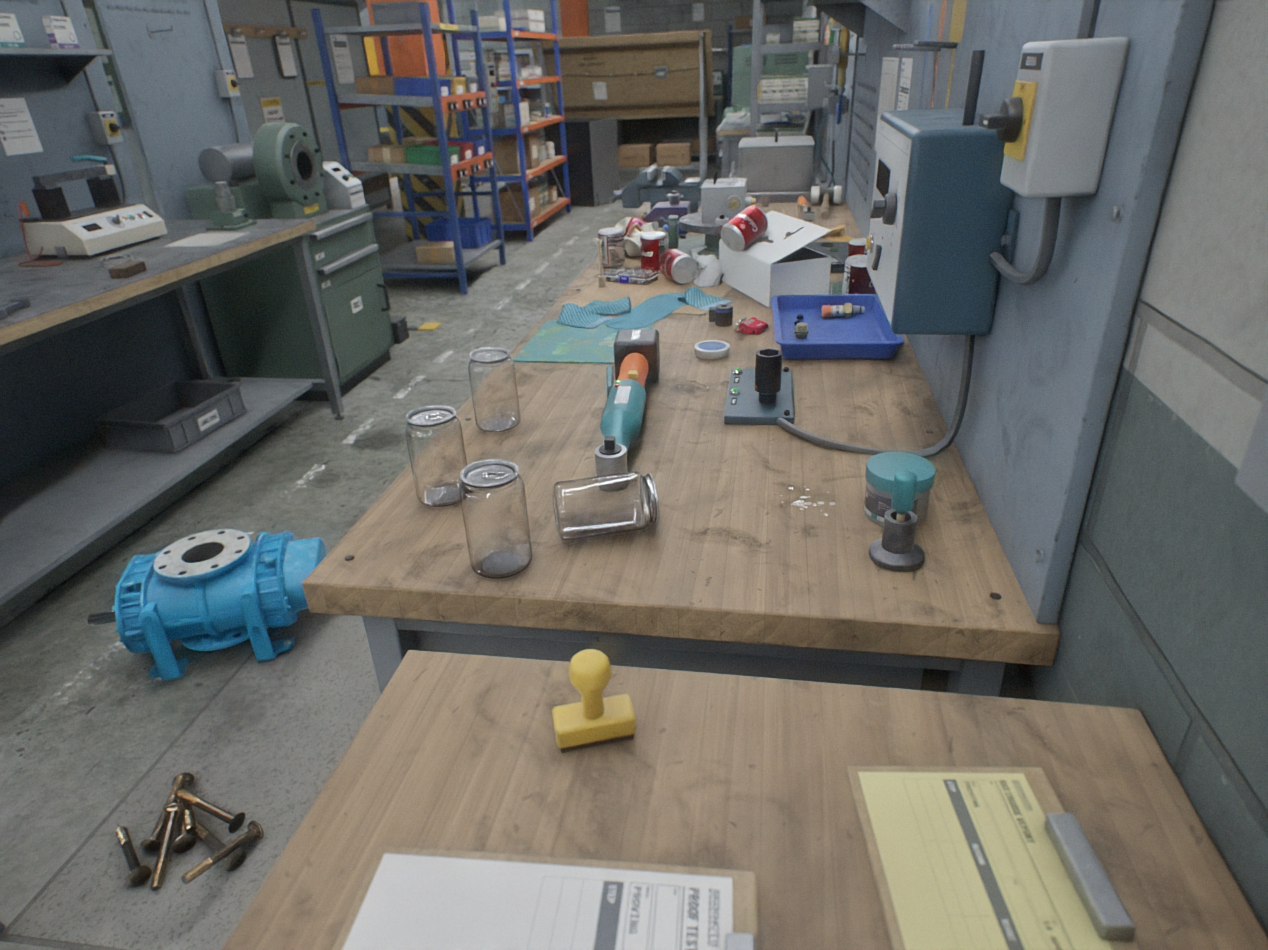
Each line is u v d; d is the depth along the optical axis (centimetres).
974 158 83.1
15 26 265.5
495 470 82.3
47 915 150.5
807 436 109.0
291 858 49.3
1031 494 75.8
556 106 948.5
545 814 51.2
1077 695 68.7
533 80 690.3
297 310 358.2
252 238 289.4
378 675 93.3
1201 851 47.2
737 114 630.9
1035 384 75.8
